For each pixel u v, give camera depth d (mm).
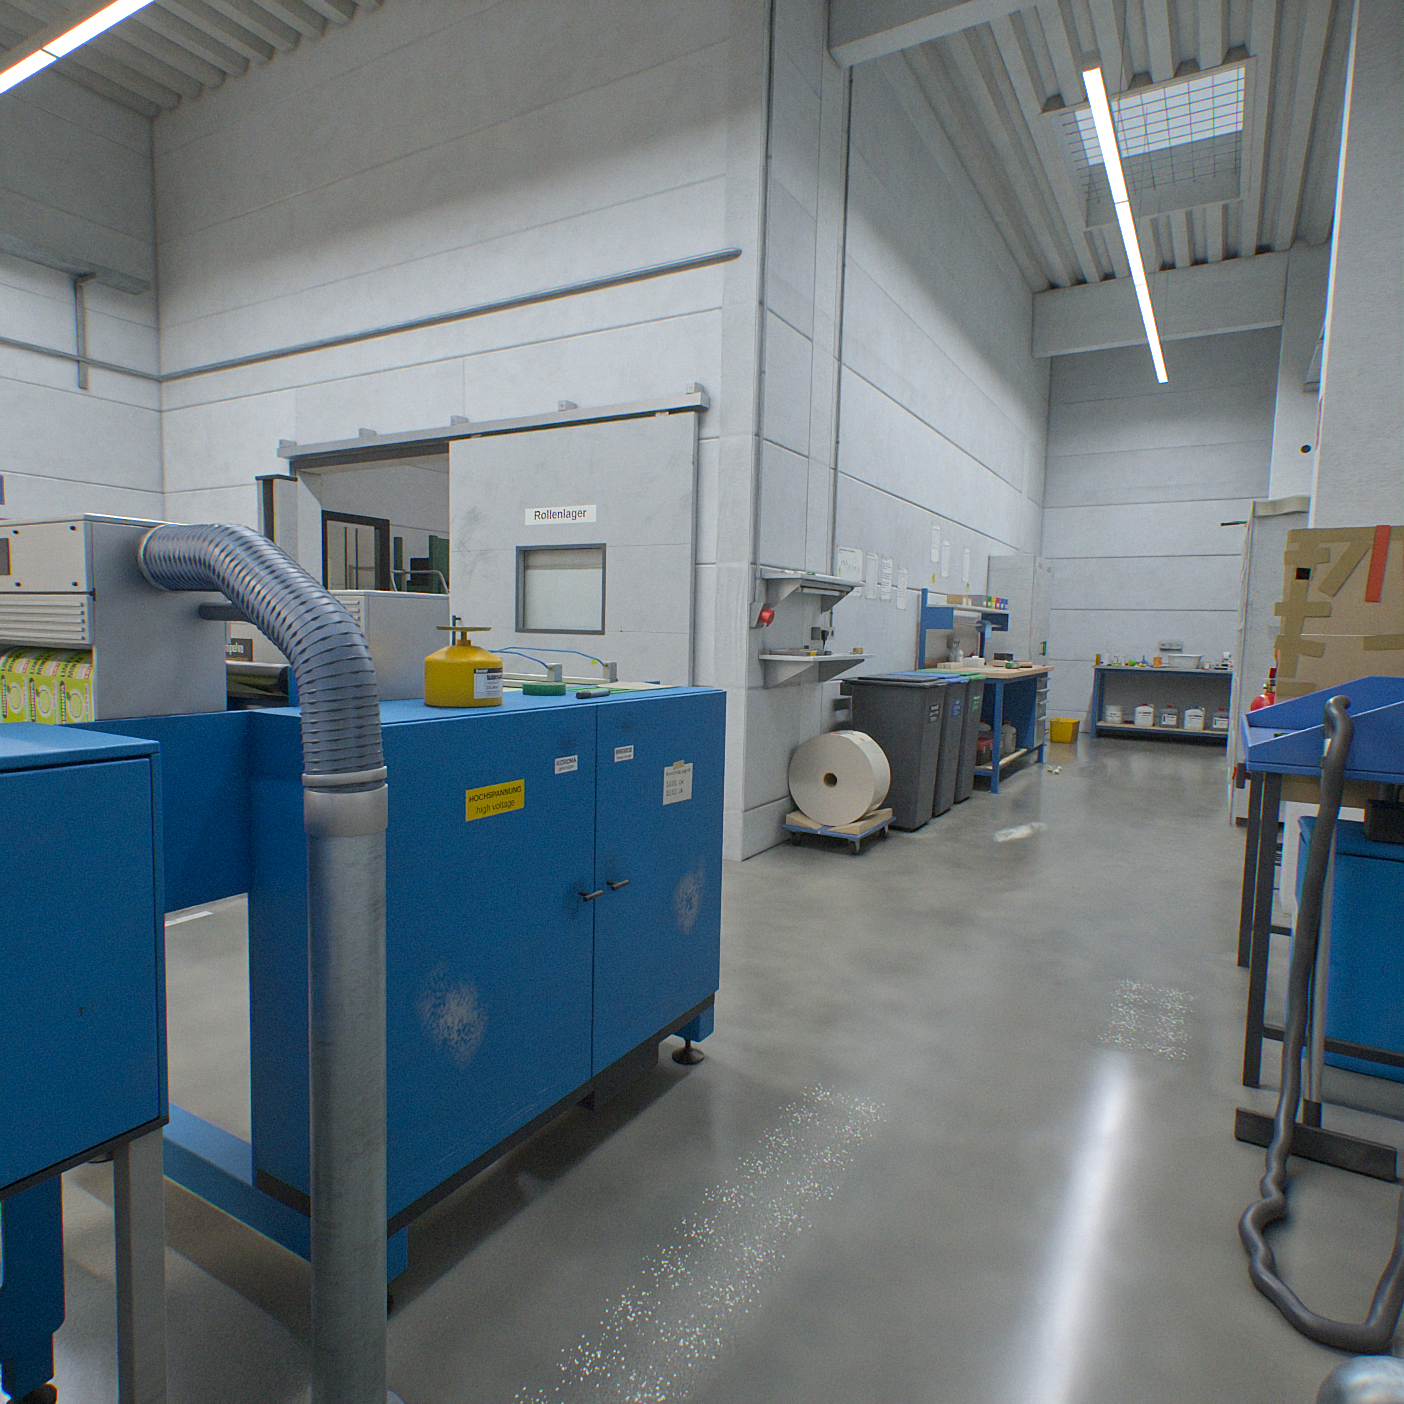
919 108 6071
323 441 5924
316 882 1173
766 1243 1703
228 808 1508
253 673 1670
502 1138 1685
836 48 4725
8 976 946
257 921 1552
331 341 5769
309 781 1163
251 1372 1392
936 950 3288
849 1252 1685
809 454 4871
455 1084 1568
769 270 4330
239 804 1524
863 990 2906
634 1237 1711
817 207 4763
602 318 4707
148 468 6824
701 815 2266
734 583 4393
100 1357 1416
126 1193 1084
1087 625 10747
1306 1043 2278
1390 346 3566
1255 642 5501
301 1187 1530
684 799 2187
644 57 4482
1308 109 6246
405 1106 1472
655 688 2257
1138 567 10429
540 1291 1569
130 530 1361
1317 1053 2067
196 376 6616
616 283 4648
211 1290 1558
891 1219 1781
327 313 5826
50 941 978
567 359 4842
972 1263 1664
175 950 3121
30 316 6113
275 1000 1538
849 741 4697
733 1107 2180
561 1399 1354
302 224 5900
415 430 5348
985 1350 1465
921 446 6590
